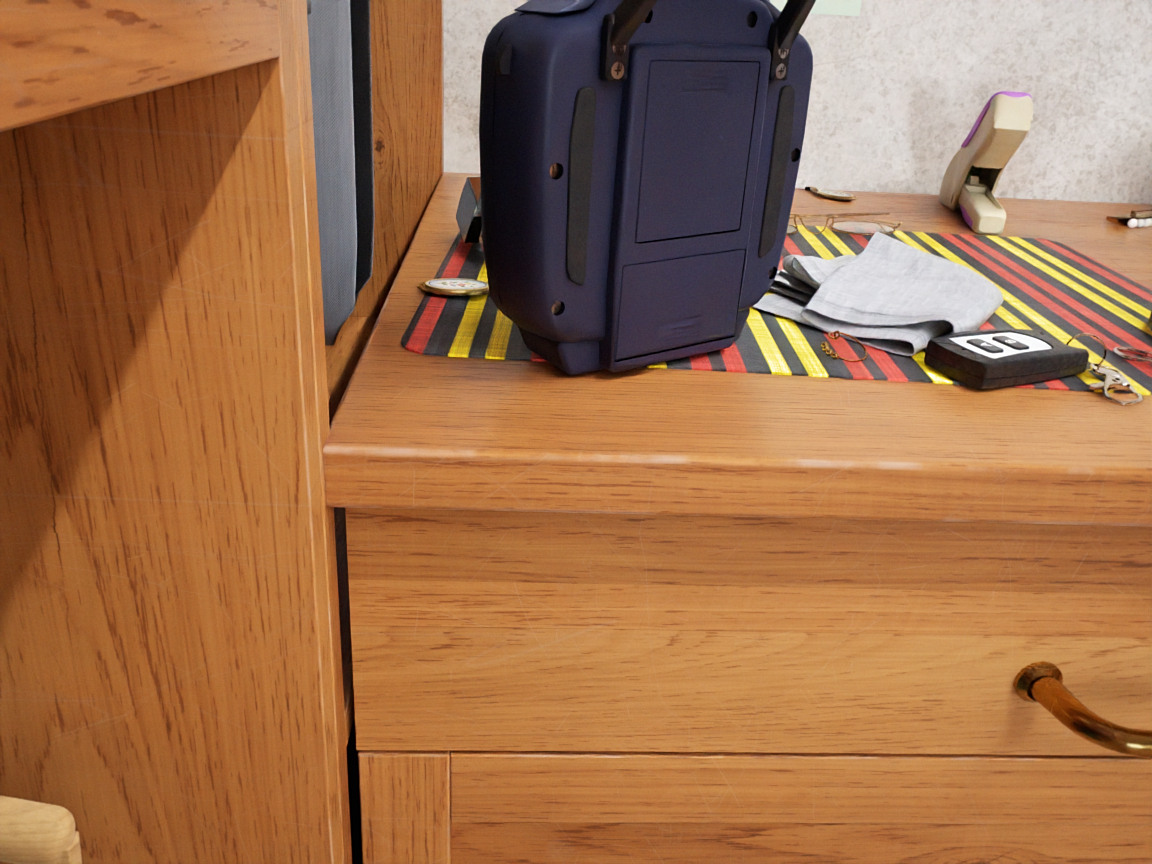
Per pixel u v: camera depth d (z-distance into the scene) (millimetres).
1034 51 842
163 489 316
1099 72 852
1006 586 399
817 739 427
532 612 392
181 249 285
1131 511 366
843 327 480
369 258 798
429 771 424
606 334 404
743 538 383
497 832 451
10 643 337
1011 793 446
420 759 421
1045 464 359
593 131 362
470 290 506
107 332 294
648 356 416
